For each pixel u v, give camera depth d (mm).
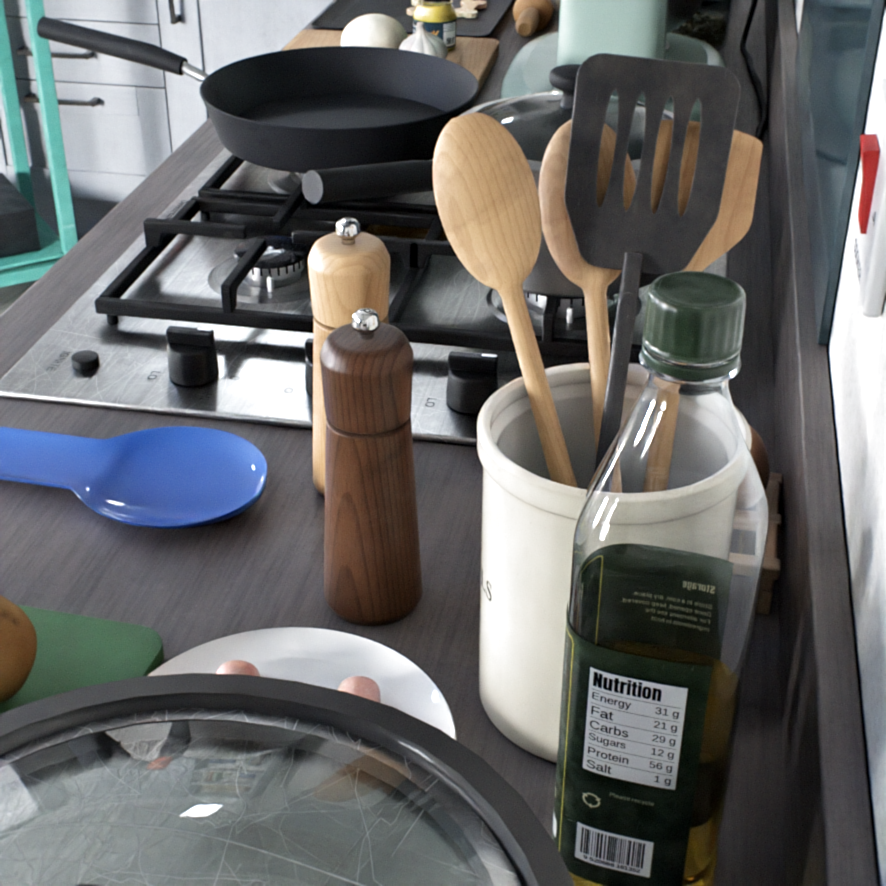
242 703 474
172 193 1325
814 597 629
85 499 856
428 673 735
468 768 444
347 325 714
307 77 1408
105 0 3096
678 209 669
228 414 955
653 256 666
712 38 1737
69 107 3246
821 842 513
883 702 523
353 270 790
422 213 1214
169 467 890
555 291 1012
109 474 883
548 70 1549
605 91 658
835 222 808
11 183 3176
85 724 466
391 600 760
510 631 655
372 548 741
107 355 1028
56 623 752
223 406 964
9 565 815
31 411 969
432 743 453
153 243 1150
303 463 912
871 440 624
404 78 1401
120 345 1042
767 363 1034
